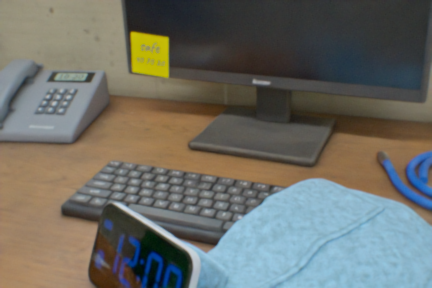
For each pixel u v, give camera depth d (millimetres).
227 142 897
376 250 601
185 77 934
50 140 943
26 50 1200
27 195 785
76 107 991
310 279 591
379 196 754
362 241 617
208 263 543
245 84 897
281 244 623
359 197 690
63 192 790
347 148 896
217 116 1040
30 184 814
